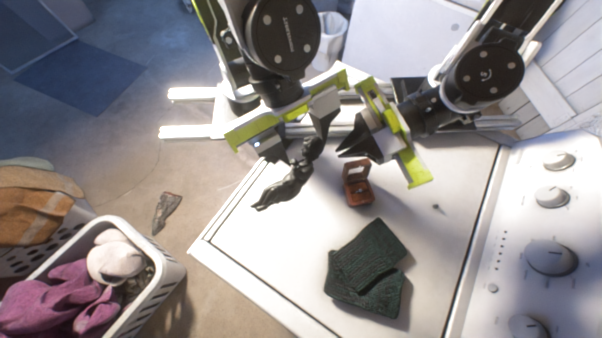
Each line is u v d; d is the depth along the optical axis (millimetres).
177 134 574
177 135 573
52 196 1193
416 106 310
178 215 1518
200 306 1306
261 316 1290
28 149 1706
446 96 282
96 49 2132
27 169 1192
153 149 1721
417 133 320
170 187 1598
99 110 1848
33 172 1196
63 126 1793
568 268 371
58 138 1748
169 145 1737
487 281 456
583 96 1392
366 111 342
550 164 482
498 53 236
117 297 1091
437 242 504
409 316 446
